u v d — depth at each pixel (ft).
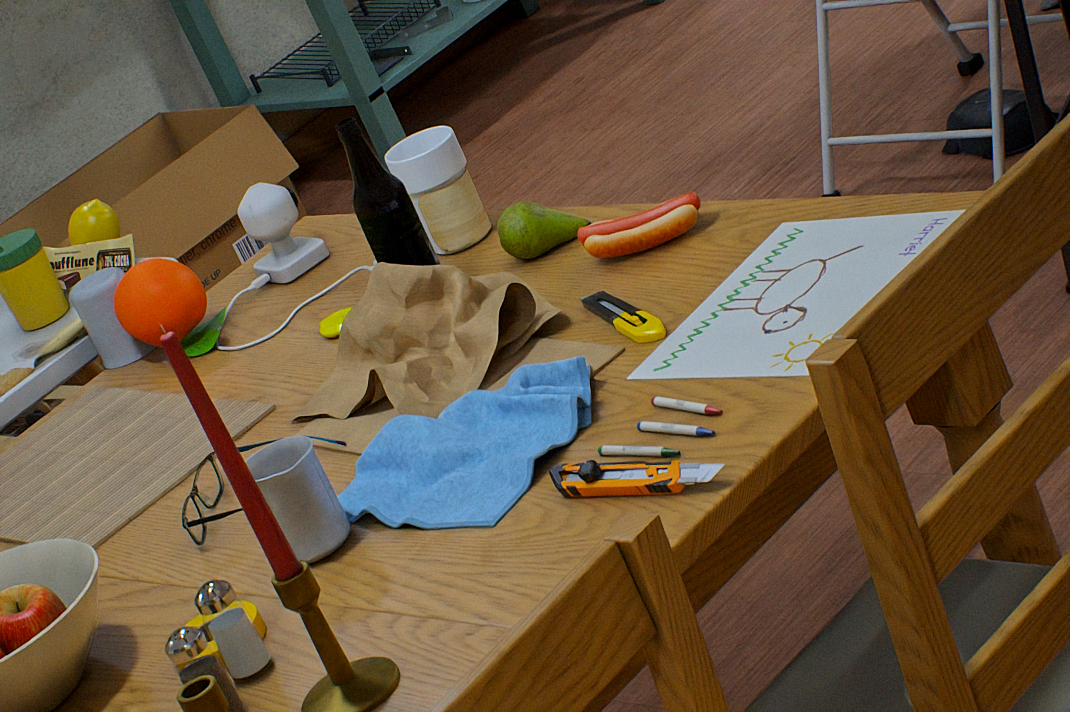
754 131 16.861
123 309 9.844
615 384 8.209
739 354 8.034
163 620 8.039
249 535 8.320
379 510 7.997
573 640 5.782
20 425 17.490
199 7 18.829
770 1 18.941
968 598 8.255
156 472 9.022
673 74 18.418
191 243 17.327
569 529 7.497
